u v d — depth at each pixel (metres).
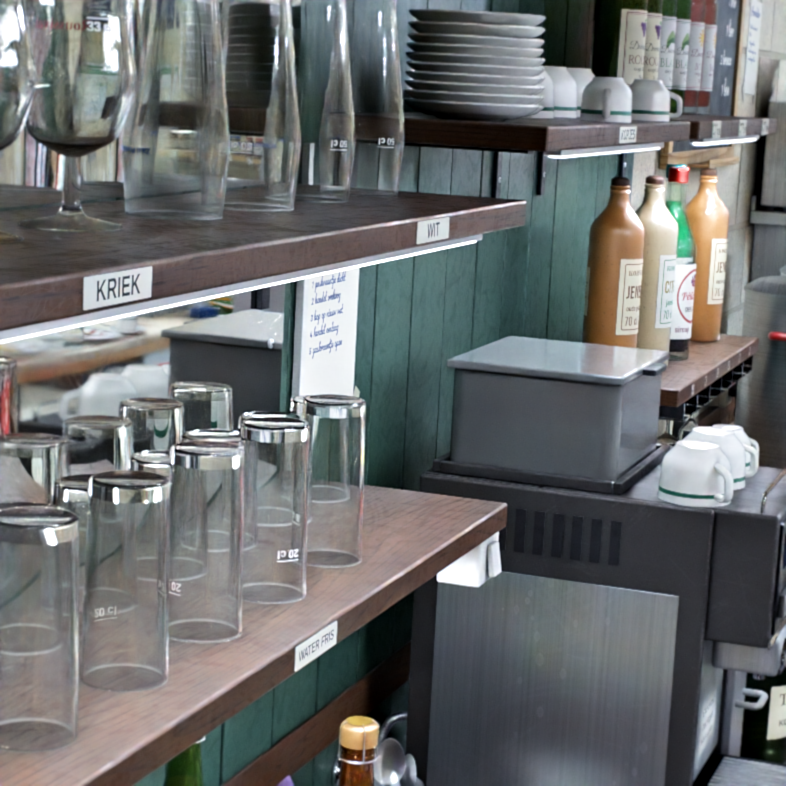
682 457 2.127
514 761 2.219
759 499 2.171
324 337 2.057
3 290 0.982
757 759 2.495
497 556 1.891
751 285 3.540
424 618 2.235
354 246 1.442
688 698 2.139
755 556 2.103
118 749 1.178
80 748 1.176
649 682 2.150
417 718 2.256
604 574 2.153
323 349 2.058
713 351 3.084
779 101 4.668
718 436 2.216
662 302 2.825
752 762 2.296
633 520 2.132
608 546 2.147
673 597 2.127
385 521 1.808
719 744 2.326
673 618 2.130
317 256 1.375
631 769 2.171
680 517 2.114
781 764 2.298
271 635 1.429
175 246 1.223
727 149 4.151
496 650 2.208
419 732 2.257
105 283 1.081
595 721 2.178
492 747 2.226
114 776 1.158
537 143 1.916
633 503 2.130
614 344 2.735
